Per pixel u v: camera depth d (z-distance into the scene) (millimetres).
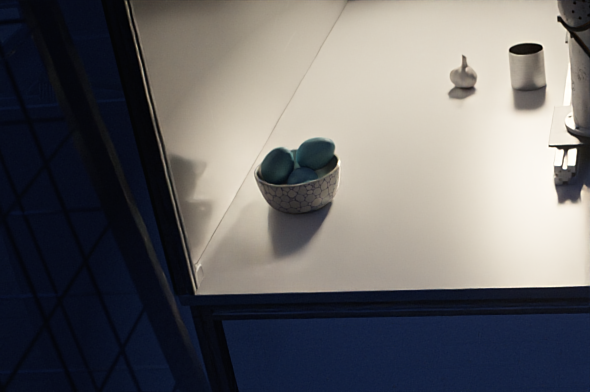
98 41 3055
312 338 3475
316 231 2303
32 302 3024
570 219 2260
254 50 2567
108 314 962
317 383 3300
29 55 2989
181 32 2175
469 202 2344
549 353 3323
